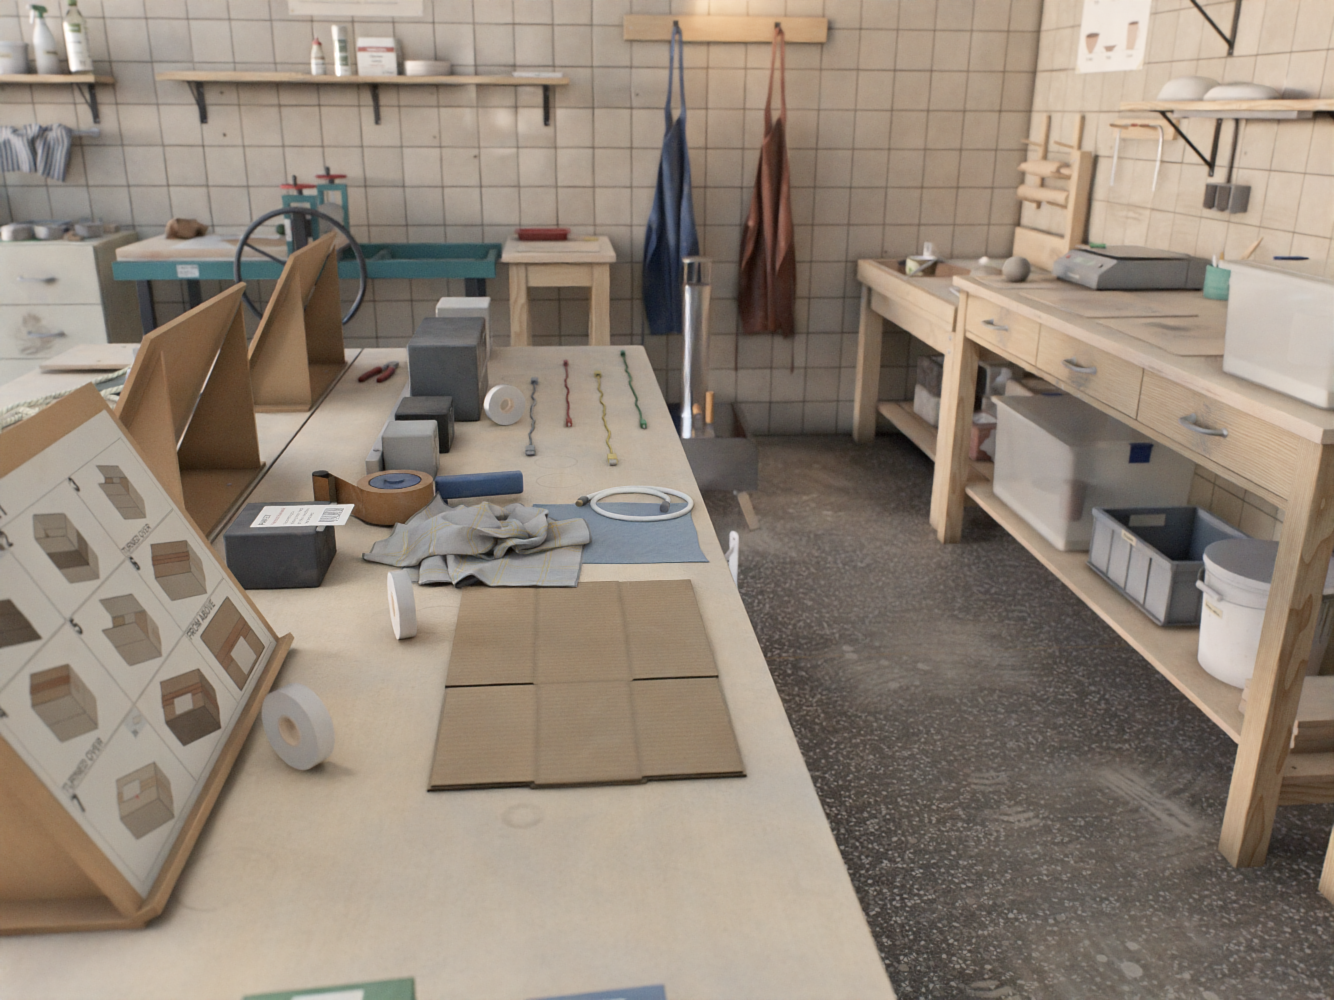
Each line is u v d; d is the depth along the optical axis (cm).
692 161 455.4
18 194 435.8
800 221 467.3
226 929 81.5
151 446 142.3
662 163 450.3
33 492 94.2
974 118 460.3
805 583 342.7
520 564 146.8
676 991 76.1
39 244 401.7
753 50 443.8
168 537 111.4
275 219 447.6
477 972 77.6
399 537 150.5
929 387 450.3
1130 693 279.2
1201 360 234.3
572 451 196.1
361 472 183.9
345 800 96.8
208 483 175.5
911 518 398.2
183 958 78.7
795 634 309.2
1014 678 286.1
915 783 241.0
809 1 439.9
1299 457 192.9
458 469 185.9
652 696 112.9
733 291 474.2
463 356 209.9
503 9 430.6
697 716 109.2
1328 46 284.8
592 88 442.8
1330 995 183.9
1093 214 410.5
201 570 114.3
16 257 400.5
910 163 463.8
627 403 228.5
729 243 467.5
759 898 85.2
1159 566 269.4
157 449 142.5
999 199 472.0
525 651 122.0
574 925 82.2
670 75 438.3
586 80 441.6
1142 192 376.0
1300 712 216.4
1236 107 279.0
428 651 123.5
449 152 445.5
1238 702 235.0
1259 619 233.4
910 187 467.1
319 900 84.6
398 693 114.6
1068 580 295.9
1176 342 250.0
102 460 106.9
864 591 337.3
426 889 85.8
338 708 111.6
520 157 448.7
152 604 102.7
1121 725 264.5
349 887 86.0
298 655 122.3
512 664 119.2
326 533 144.0
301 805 96.1
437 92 438.1
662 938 81.0
